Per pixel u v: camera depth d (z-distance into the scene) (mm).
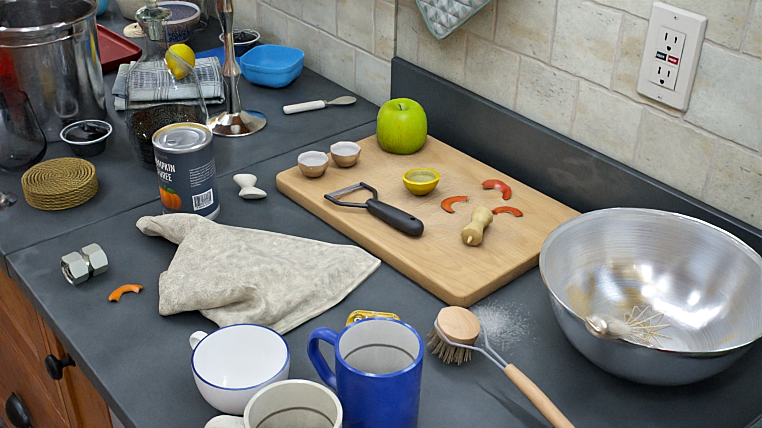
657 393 865
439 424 827
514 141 1183
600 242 973
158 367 887
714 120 939
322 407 743
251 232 1092
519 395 861
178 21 1551
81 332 930
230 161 1253
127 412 833
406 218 1054
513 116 1169
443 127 1293
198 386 807
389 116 1205
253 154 1272
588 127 1085
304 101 1427
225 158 1260
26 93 1242
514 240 1054
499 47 1159
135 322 946
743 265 910
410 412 789
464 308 972
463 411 842
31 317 1179
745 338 867
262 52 1519
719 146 946
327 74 1501
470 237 1030
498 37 1154
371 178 1175
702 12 905
